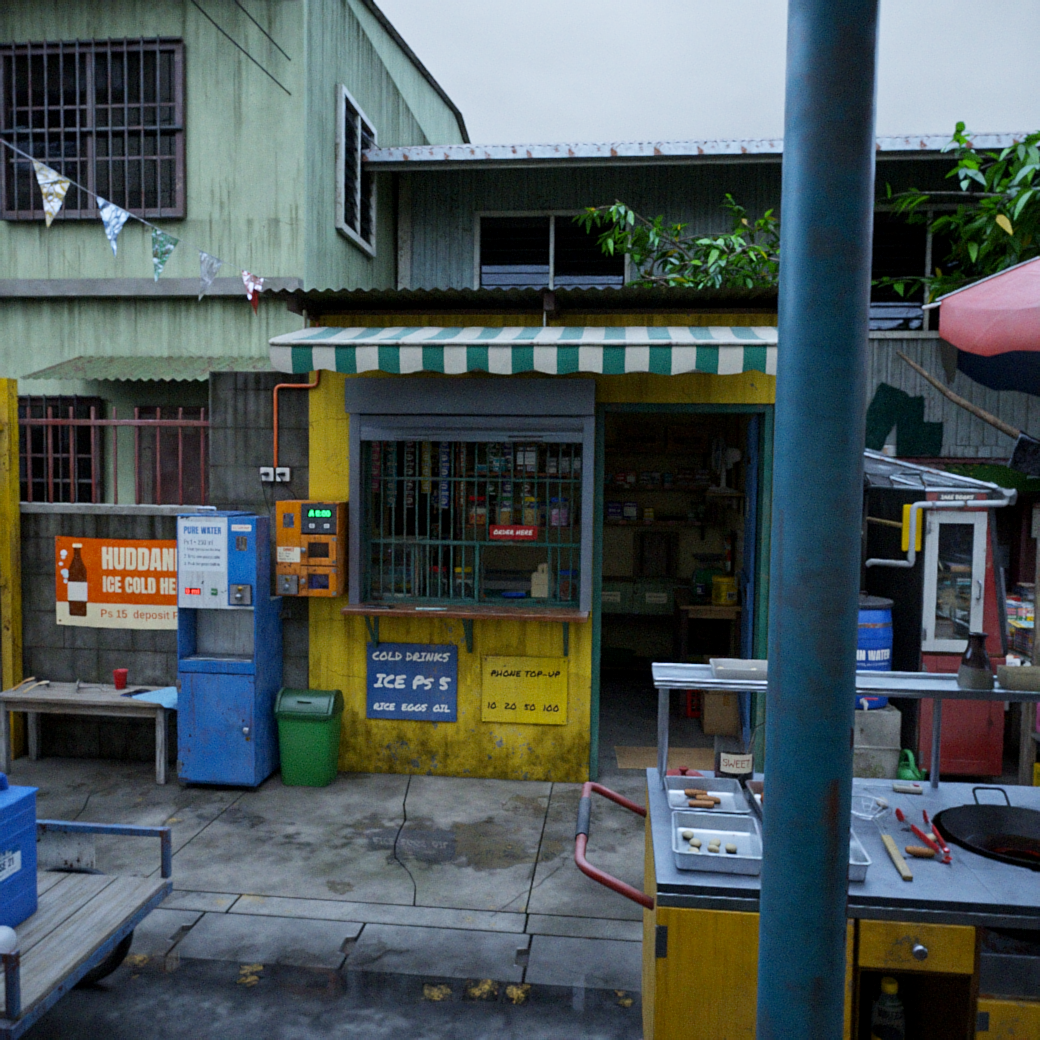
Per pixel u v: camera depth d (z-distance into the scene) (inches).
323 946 125.23
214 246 254.19
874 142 22.14
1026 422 326.20
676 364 153.53
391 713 194.58
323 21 263.91
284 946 125.09
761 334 163.78
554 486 288.53
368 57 310.55
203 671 182.49
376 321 190.69
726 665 101.07
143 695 190.67
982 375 111.69
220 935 127.75
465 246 344.15
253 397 194.46
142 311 257.49
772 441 183.98
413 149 299.35
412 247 346.19
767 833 23.41
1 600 198.85
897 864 78.30
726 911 75.04
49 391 261.82
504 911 135.97
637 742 220.68
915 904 73.45
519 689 191.30
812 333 21.95
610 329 173.05
